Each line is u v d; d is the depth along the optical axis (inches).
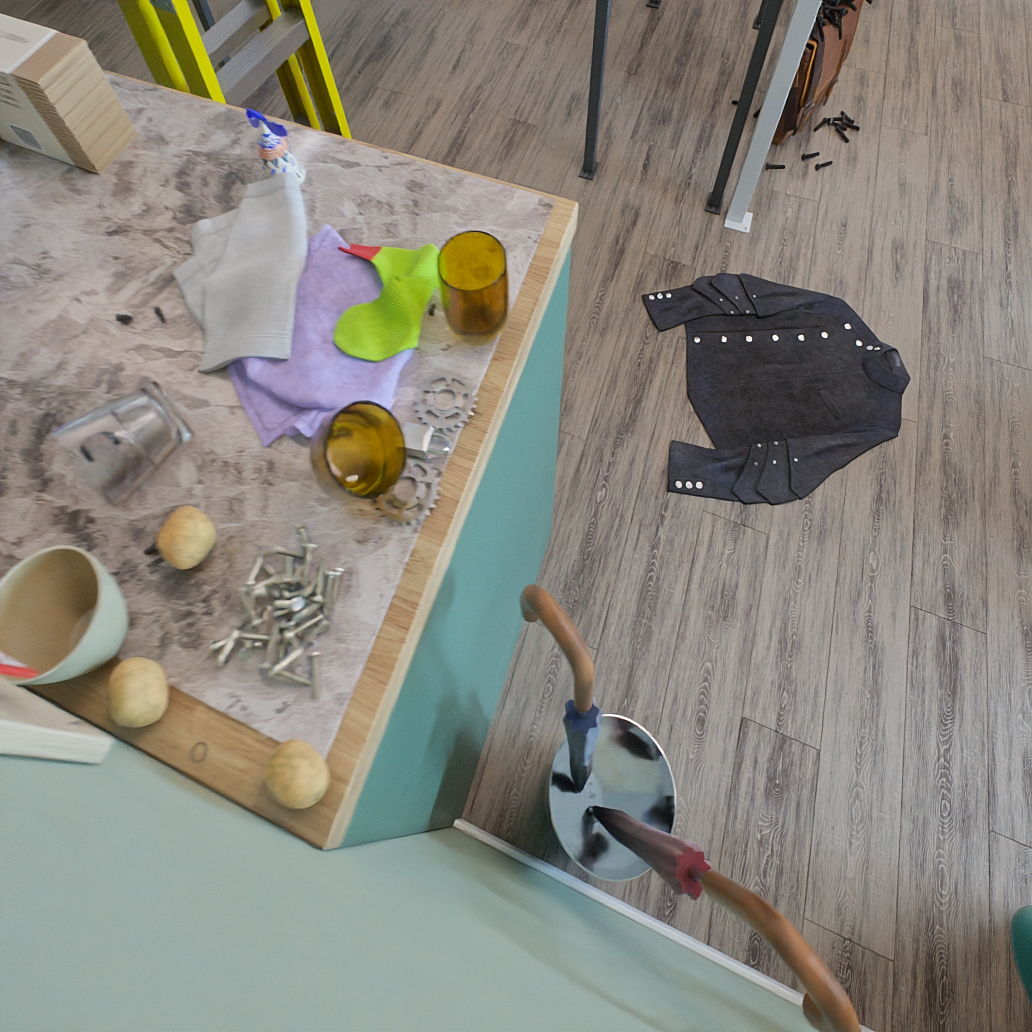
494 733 51.94
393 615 20.13
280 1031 7.34
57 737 13.17
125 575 20.88
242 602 19.36
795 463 61.63
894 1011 43.26
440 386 23.71
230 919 9.81
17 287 26.82
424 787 29.74
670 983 24.51
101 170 29.83
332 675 19.24
